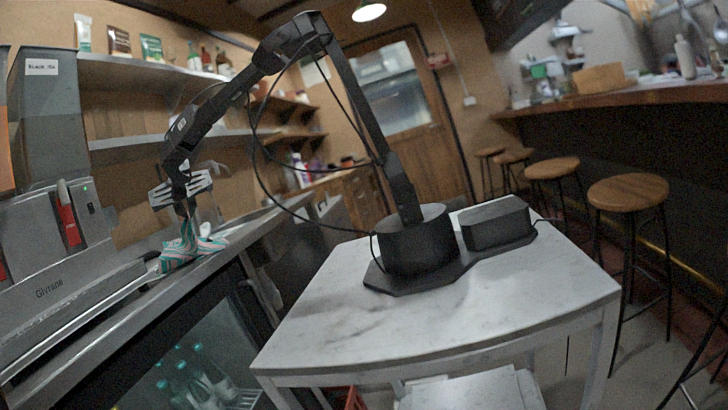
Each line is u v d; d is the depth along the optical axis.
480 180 3.034
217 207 1.275
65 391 0.167
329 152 3.208
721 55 0.993
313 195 1.224
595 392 0.257
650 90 0.606
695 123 0.571
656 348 0.639
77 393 0.193
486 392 0.646
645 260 1.113
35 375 0.156
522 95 2.743
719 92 0.296
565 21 2.412
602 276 0.255
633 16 1.882
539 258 0.357
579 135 1.631
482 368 1.087
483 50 2.698
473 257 0.424
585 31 2.371
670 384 0.464
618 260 1.264
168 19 1.213
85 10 0.637
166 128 1.150
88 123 0.714
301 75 3.048
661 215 0.612
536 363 0.967
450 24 2.683
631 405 0.521
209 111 0.436
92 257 0.417
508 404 0.574
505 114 2.351
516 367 1.002
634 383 0.588
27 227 0.274
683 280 0.772
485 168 2.996
